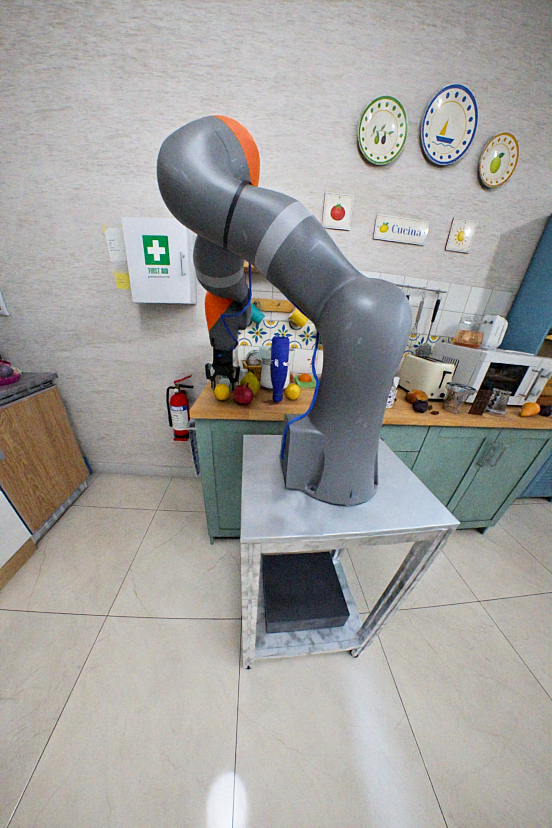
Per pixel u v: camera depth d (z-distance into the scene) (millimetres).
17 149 858
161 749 586
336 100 848
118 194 959
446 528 448
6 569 935
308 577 865
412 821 498
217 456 943
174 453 1630
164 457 1642
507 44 775
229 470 978
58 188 931
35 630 801
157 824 480
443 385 1048
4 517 920
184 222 379
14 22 696
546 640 847
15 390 949
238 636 857
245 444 684
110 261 1081
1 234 991
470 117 867
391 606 604
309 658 804
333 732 636
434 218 1054
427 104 858
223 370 861
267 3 716
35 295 1124
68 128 842
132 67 775
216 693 704
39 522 1097
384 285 342
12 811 471
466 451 1001
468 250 1114
